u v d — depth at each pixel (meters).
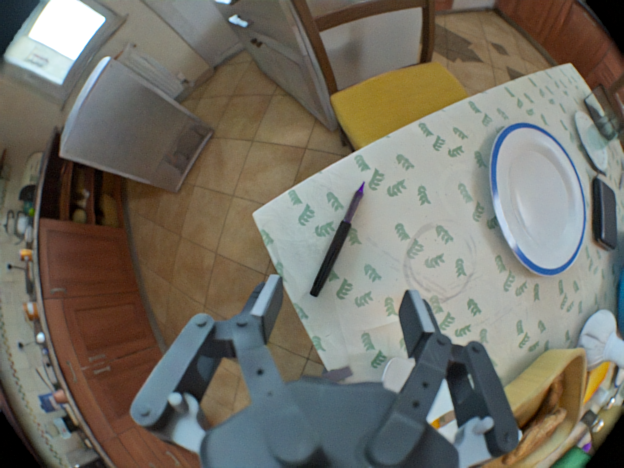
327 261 0.226
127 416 0.603
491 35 0.796
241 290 1.096
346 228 0.224
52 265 0.607
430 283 0.208
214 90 1.306
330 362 0.227
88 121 0.519
